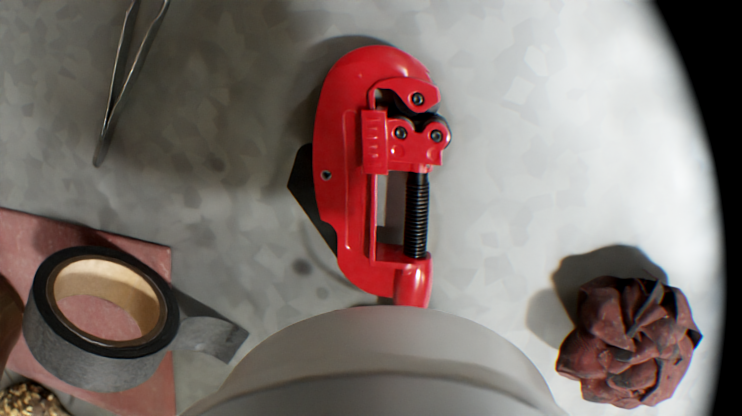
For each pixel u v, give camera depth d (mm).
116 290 292
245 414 53
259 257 250
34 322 249
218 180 243
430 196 190
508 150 161
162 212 269
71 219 306
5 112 295
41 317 242
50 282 258
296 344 92
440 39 158
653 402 122
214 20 206
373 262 192
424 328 83
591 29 117
